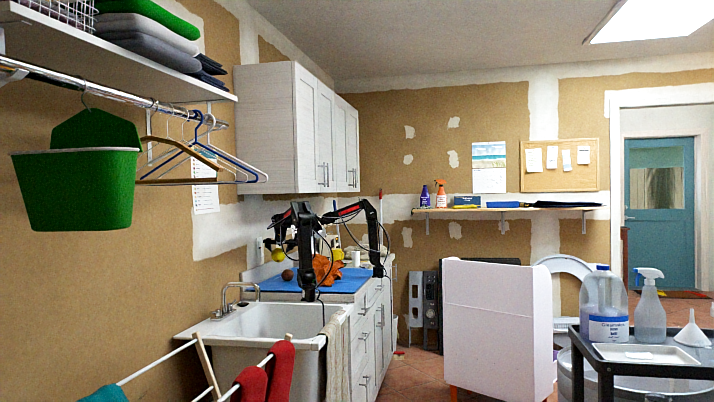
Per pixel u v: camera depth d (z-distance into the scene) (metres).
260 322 2.266
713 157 5.987
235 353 1.772
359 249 3.526
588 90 3.866
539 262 3.935
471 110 4.068
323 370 1.837
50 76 0.938
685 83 3.715
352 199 4.318
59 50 1.044
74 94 1.366
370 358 2.760
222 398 1.088
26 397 1.198
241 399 1.166
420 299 4.137
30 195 0.989
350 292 2.271
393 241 4.251
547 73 3.928
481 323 2.846
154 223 1.717
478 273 2.858
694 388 2.261
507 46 3.419
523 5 2.658
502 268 2.750
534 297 2.629
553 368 2.909
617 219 3.840
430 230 4.178
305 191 2.400
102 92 1.078
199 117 1.482
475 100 4.058
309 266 2.103
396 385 3.350
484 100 4.042
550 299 2.803
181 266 1.880
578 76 3.878
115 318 1.513
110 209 0.969
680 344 1.715
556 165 3.919
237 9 2.407
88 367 1.400
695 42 3.431
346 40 3.197
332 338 1.813
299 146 2.319
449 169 4.124
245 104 2.338
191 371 1.937
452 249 4.143
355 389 2.351
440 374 3.531
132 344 1.590
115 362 1.510
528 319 2.643
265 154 2.325
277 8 2.617
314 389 1.748
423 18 2.822
